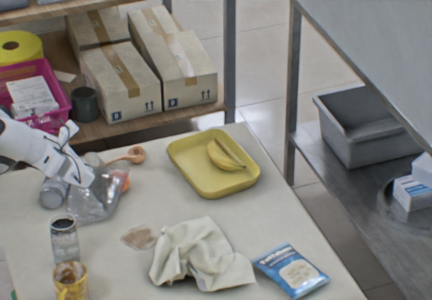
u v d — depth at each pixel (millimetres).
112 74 3921
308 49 4749
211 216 2644
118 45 4101
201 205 2681
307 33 4869
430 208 3395
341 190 3477
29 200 2705
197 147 2886
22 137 2444
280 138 4176
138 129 3886
